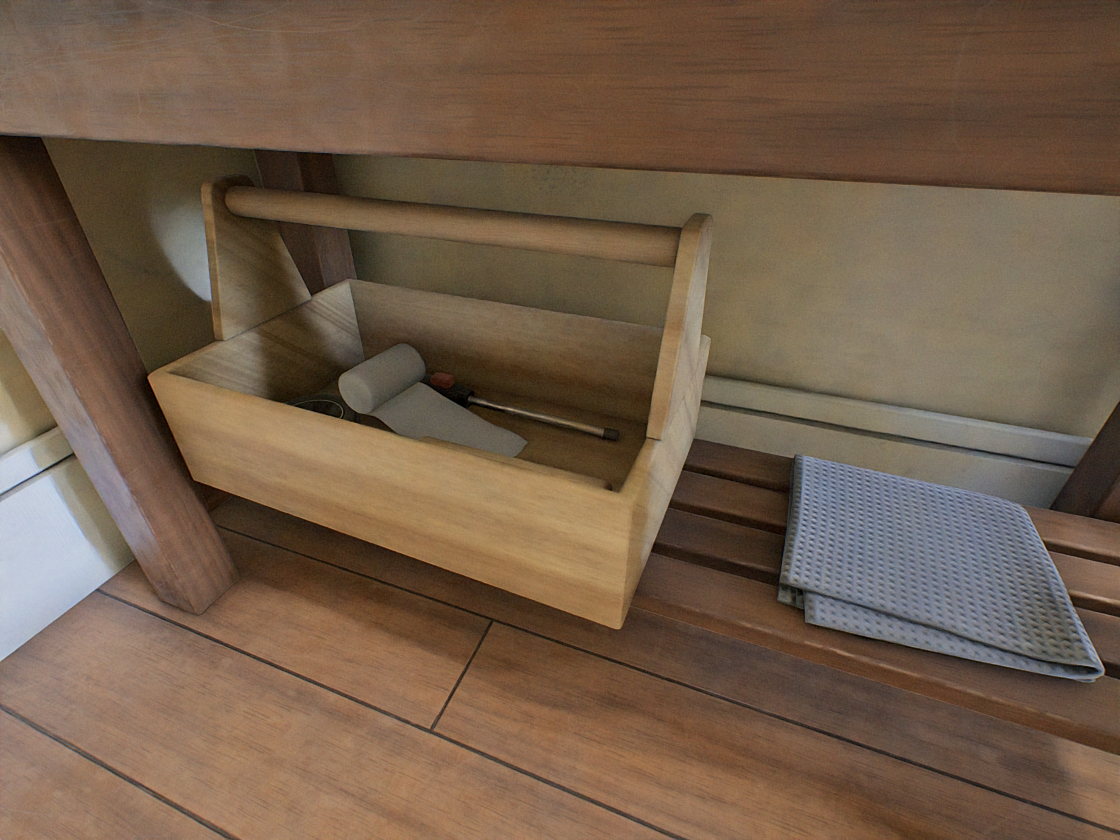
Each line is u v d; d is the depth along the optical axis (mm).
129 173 516
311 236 558
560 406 530
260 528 614
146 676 471
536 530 322
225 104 239
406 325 562
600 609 335
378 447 342
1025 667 305
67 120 278
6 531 469
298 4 205
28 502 479
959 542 378
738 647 484
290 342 513
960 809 379
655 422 327
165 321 575
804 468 442
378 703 448
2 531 466
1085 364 438
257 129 239
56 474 495
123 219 519
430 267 620
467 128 205
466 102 201
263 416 375
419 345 569
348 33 204
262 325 483
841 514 402
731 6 159
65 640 501
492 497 323
